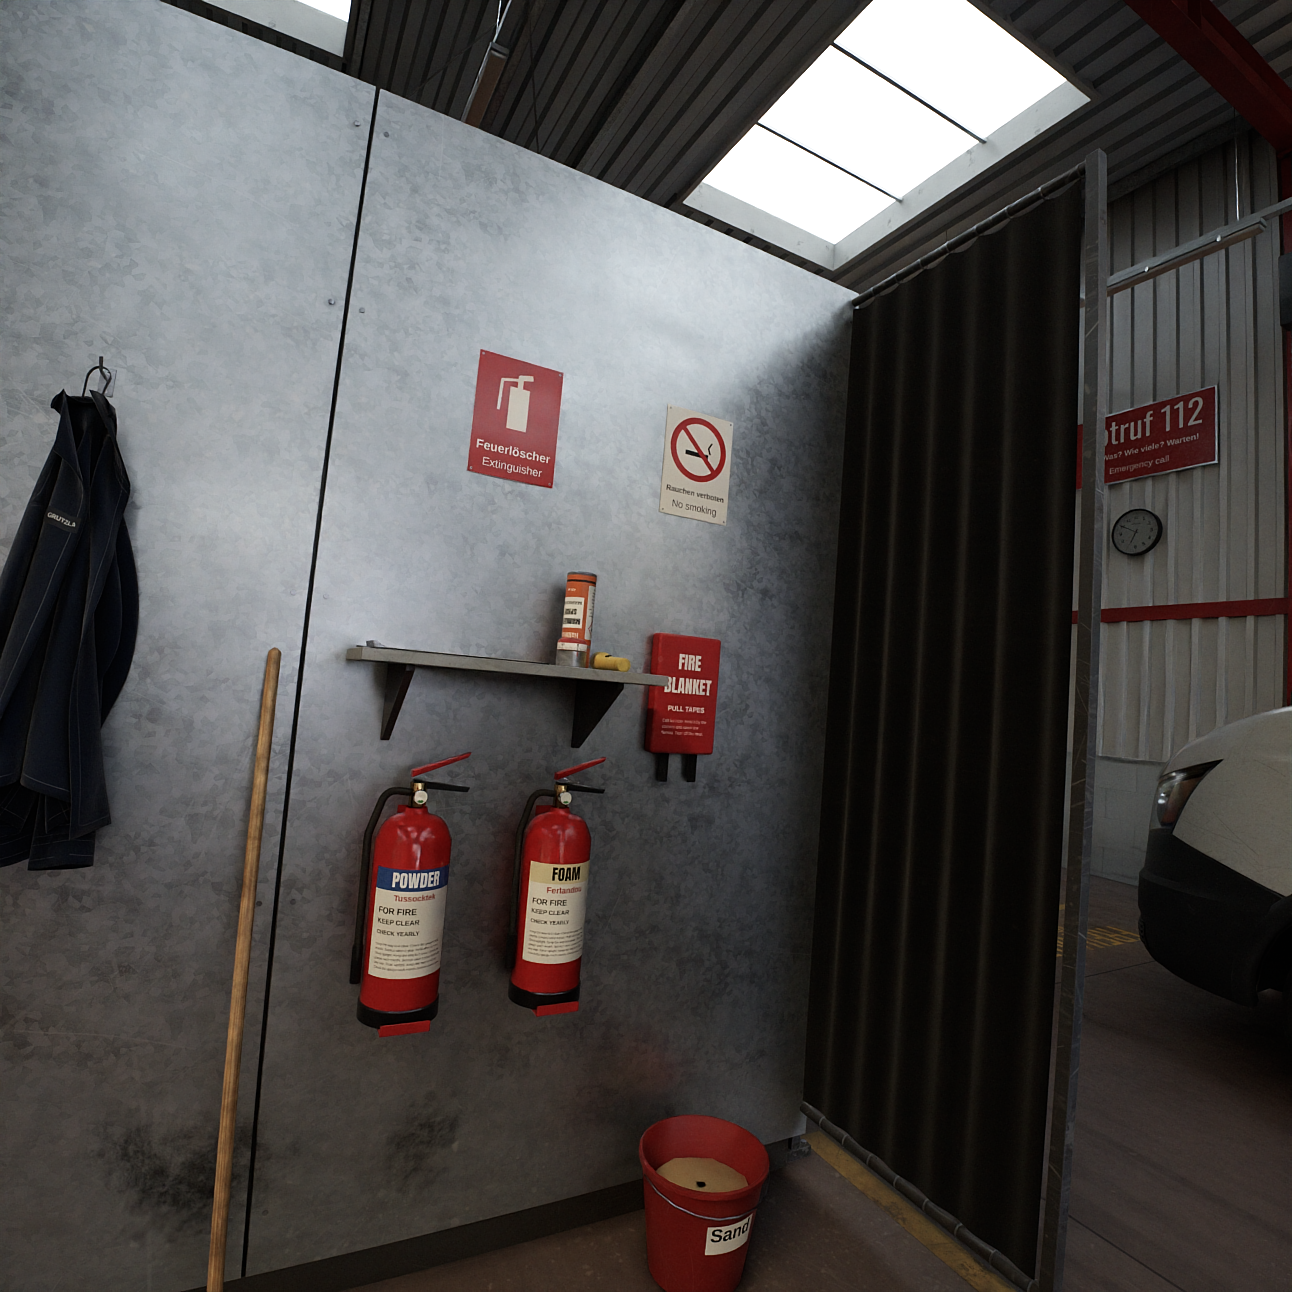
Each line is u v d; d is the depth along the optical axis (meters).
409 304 1.528
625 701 1.744
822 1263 1.592
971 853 1.606
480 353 1.597
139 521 1.289
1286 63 5.035
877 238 7.528
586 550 1.707
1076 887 1.371
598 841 1.700
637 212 1.799
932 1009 1.652
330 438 1.475
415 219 1.538
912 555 1.856
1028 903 1.482
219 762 1.339
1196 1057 2.745
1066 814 6.387
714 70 5.636
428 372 1.544
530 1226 1.596
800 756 1.993
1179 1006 3.264
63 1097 1.205
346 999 1.430
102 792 1.166
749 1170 1.630
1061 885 5.638
